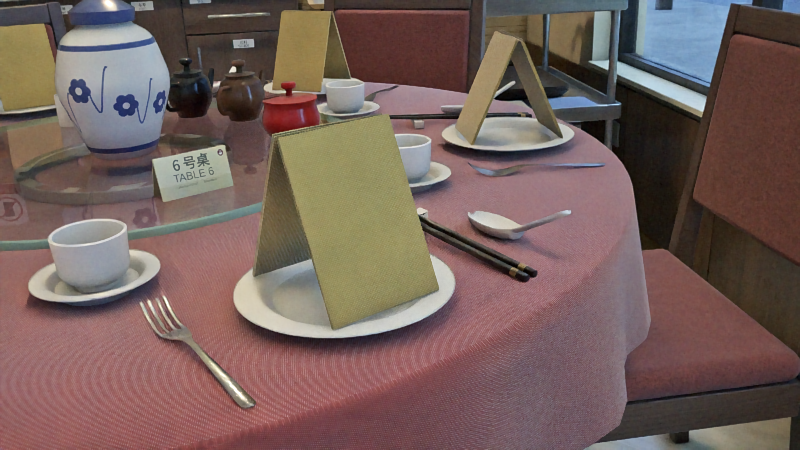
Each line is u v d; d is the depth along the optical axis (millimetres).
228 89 1249
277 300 703
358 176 657
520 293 716
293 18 1565
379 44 2007
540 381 704
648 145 2499
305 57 1549
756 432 1723
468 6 1899
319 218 631
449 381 613
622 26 2870
